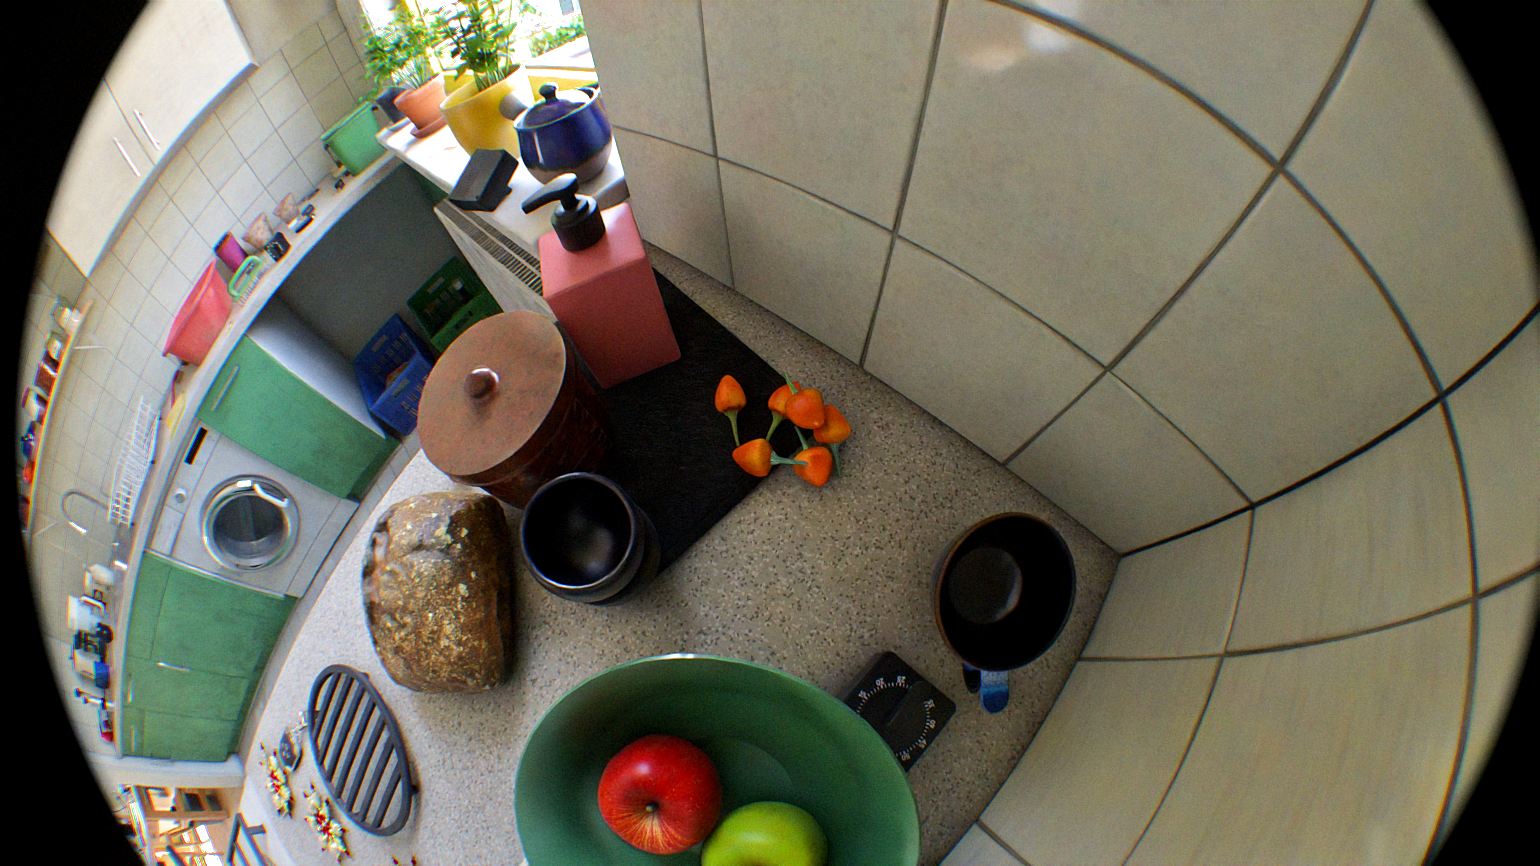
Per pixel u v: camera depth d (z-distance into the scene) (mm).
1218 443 170
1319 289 80
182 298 402
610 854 188
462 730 242
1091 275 173
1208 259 121
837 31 153
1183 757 117
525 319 268
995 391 286
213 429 507
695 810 176
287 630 934
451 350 258
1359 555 71
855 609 299
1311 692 66
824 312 352
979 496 334
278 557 828
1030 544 275
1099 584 299
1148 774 128
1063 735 219
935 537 321
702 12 177
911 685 249
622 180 380
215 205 400
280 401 723
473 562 254
